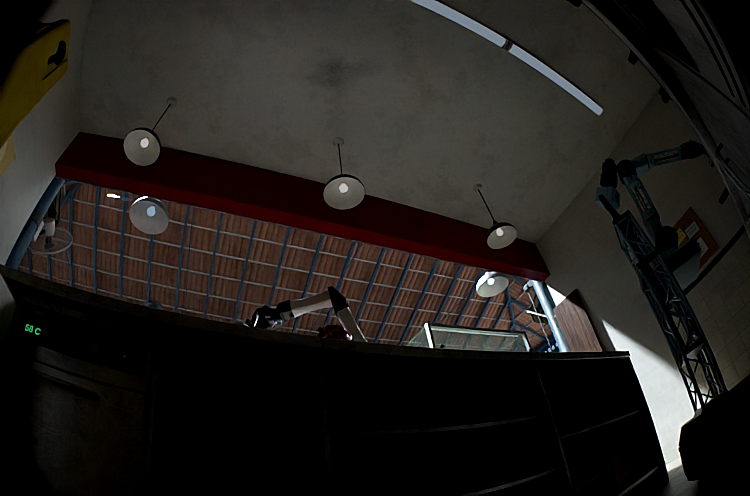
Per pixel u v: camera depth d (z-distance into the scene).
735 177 0.504
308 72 2.280
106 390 0.674
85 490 0.472
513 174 3.174
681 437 0.932
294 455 0.849
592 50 2.266
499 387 1.535
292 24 2.003
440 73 2.402
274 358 1.036
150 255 11.473
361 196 2.385
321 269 13.914
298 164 2.826
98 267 11.094
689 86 0.437
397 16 2.055
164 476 0.850
